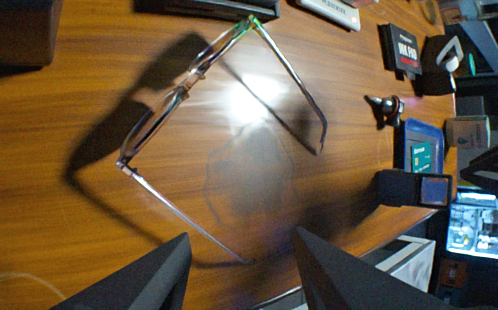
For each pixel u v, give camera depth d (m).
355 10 0.313
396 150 0.394
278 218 0.265
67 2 0.154
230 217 0.236
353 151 0.329
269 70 0.255
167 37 0.200
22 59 0.125
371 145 0.352
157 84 0.198
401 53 0.375
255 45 0.246
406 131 0.404
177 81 0.207
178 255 0.085
